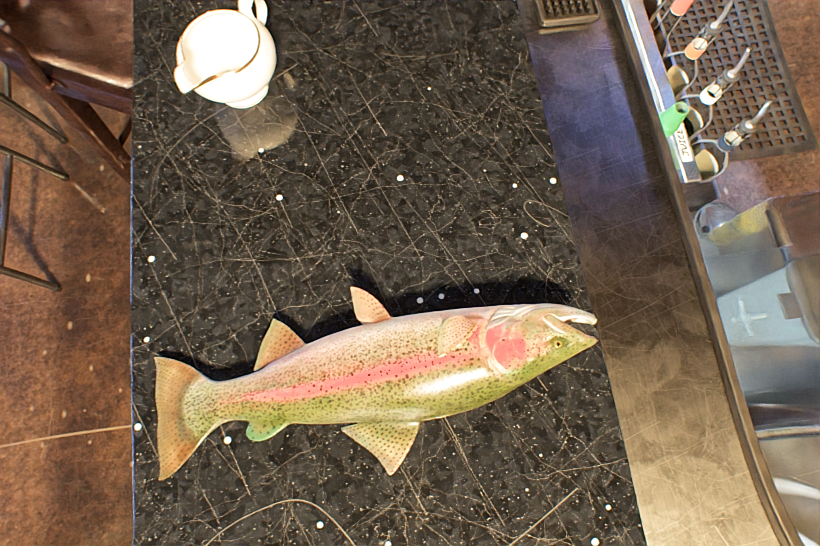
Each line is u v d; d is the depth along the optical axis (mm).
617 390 502
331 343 457
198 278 519
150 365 496
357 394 435
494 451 474
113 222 1671
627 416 495
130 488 1457
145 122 566
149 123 566
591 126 578
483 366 425
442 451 474
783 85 1790
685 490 477
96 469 1471
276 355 476
